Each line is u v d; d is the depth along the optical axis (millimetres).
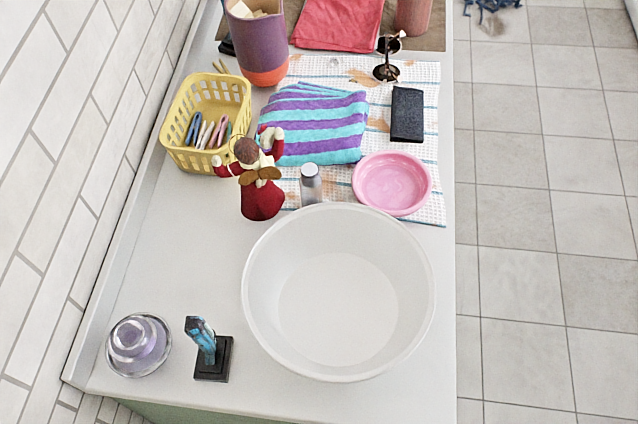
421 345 707
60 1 599
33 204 584
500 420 1447
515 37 2230
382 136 896
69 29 621
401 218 808
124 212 790
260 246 710
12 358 572
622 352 1521
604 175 1841
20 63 541
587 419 1434
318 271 769
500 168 1884
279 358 629
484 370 1520
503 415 1453
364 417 663
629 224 1735
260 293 707
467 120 2010
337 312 734
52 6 585
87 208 697
